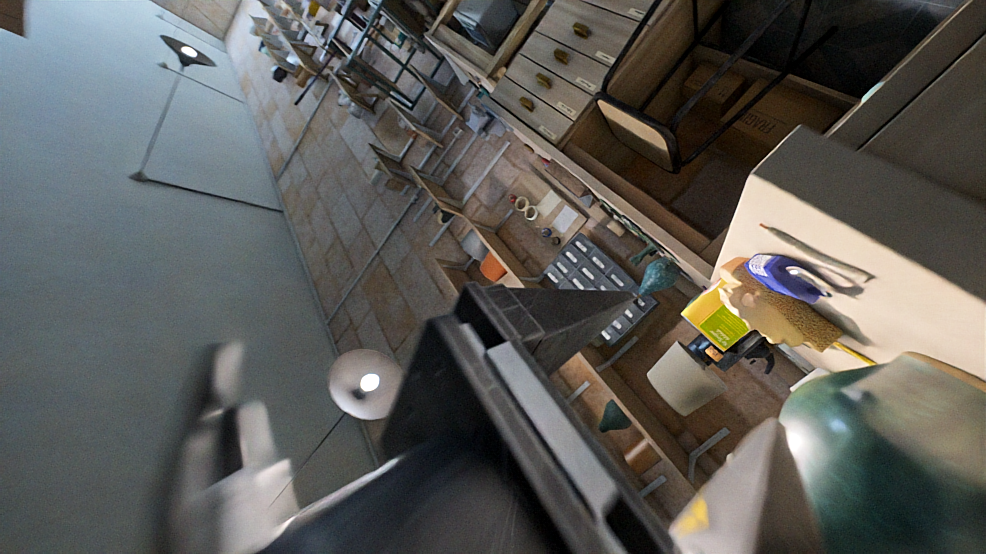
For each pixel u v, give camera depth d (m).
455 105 2.518
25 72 2.979
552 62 1.280
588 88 1.170
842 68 1.091
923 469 0.174
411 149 2.733
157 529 0.052
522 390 0.072
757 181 0.179
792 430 0.235
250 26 5.451
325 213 3.355
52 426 1.506
